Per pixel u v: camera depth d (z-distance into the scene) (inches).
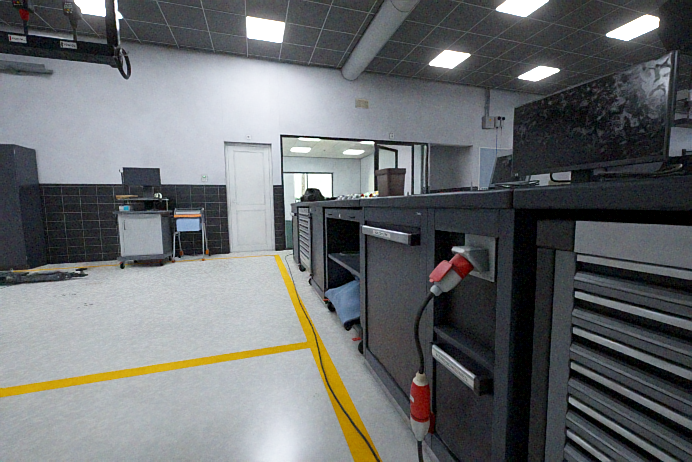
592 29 196.69
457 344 36.36
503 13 178.82
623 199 18.95
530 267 28.71
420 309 34.05
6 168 175.63
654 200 17.49
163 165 216.55
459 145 296.99
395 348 54.01
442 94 281.23
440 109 281.93
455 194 34.77
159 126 213.73
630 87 38.10
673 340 17.77
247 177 238.39
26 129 191.57
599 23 190.16
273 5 168.96
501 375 29.79
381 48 217.01
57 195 199.04
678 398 17.49
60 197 199.62
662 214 34.19
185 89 216.71
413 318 47.26
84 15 175.55
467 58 233.93
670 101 34.72
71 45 67.09
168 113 214.75
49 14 174.23
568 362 23.54
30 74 189.88
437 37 203.76
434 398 42.29
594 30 197.88
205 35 197.73
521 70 256.50
